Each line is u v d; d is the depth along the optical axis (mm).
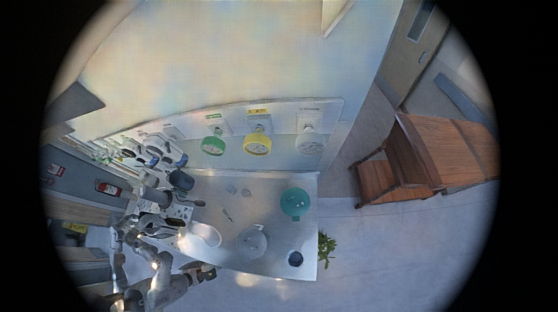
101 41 107
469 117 664
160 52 167
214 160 605
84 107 201
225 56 190
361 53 155
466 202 895
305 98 257
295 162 549
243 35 157
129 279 1166
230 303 1010
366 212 1250
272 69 211
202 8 115
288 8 118
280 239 561
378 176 1197
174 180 710
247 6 118
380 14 97
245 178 738
